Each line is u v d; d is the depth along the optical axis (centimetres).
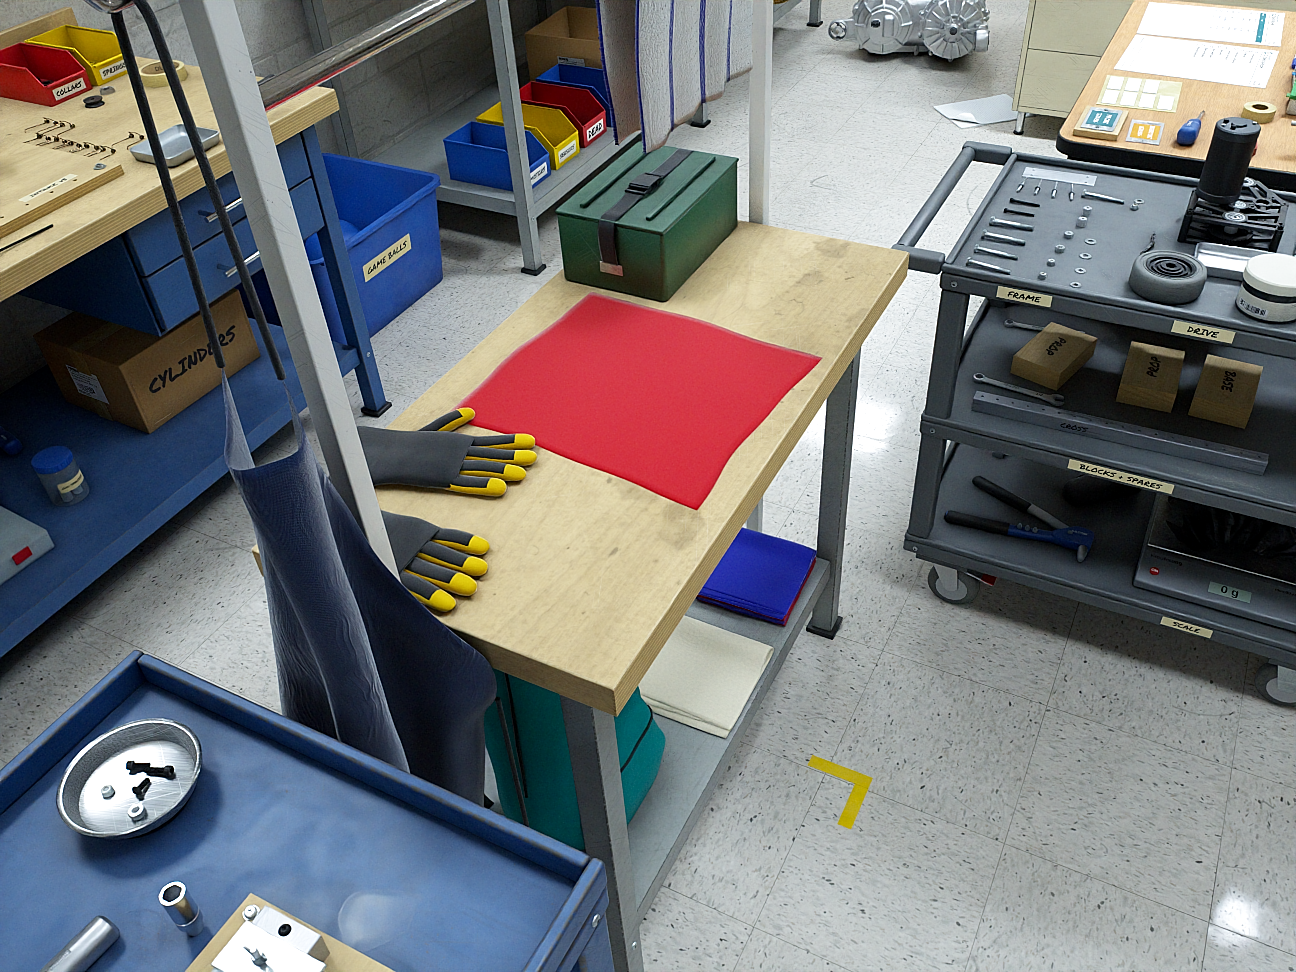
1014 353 200.6
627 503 121.6
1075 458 177.5
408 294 308.6
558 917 75.5
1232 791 180.7
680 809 160.5
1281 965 158.8
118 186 192.3
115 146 206.0
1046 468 218.6
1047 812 179.5
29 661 216.2
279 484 77.5
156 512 219.1
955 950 162.9
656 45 119.2
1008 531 203.5
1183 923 164.2
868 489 242.3
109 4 65.2
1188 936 162.7
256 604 224.9
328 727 105.6
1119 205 181.8
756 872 174.0
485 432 132.8
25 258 173.7
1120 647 204.8
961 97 405.7
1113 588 193.2
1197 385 184.2
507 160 313.2
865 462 249.3
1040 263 168.9
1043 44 354.7
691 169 160.0
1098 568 197.1
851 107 403.8
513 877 81.3
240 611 223.6
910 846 176.1
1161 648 204.2
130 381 229.2
